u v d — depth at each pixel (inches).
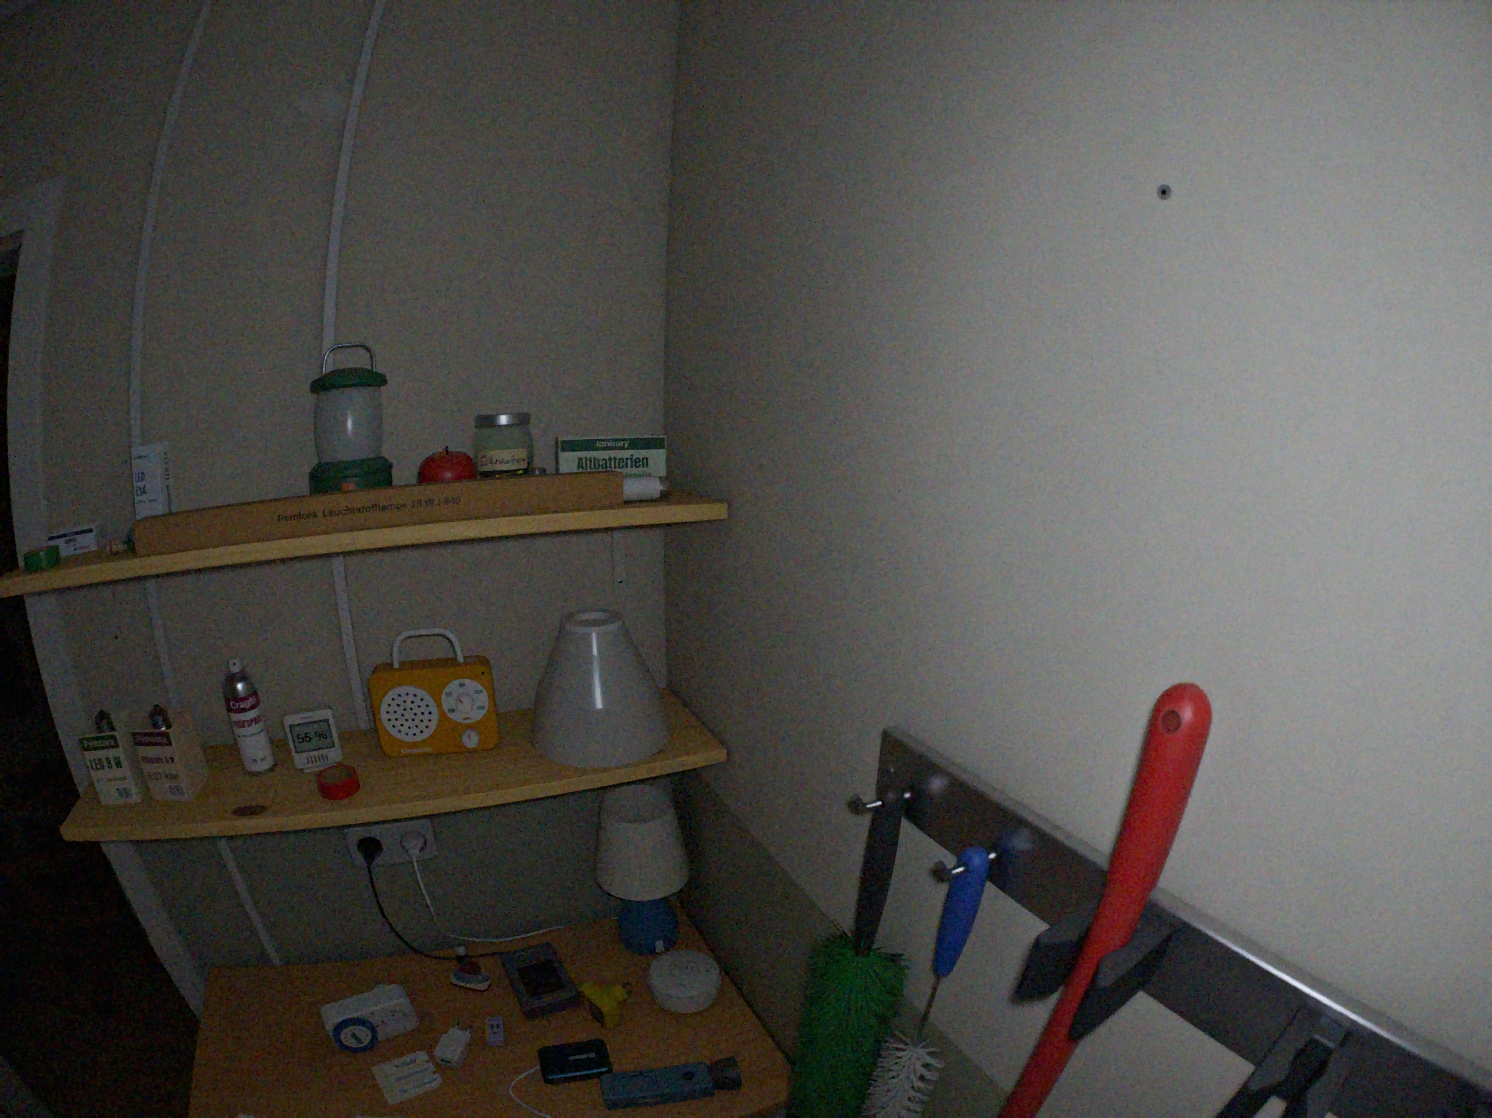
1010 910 15.11
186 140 17.87
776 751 26.34
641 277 31.72
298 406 25.34
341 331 25.47
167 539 17.47
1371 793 7.04
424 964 32.37
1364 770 7.21
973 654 16.03
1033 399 13.39
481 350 29.02
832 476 20.87
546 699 28.87
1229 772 9.76
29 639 51.81
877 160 16.52
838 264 19.07
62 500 19.27
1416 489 6.23
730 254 25.49
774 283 22.64
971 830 15.66
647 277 31.86
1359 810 7.22
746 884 30.78
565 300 30.27
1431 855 5.75
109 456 20.48
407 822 30.60
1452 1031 4.23
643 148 29.69
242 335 22.97
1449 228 4.51
